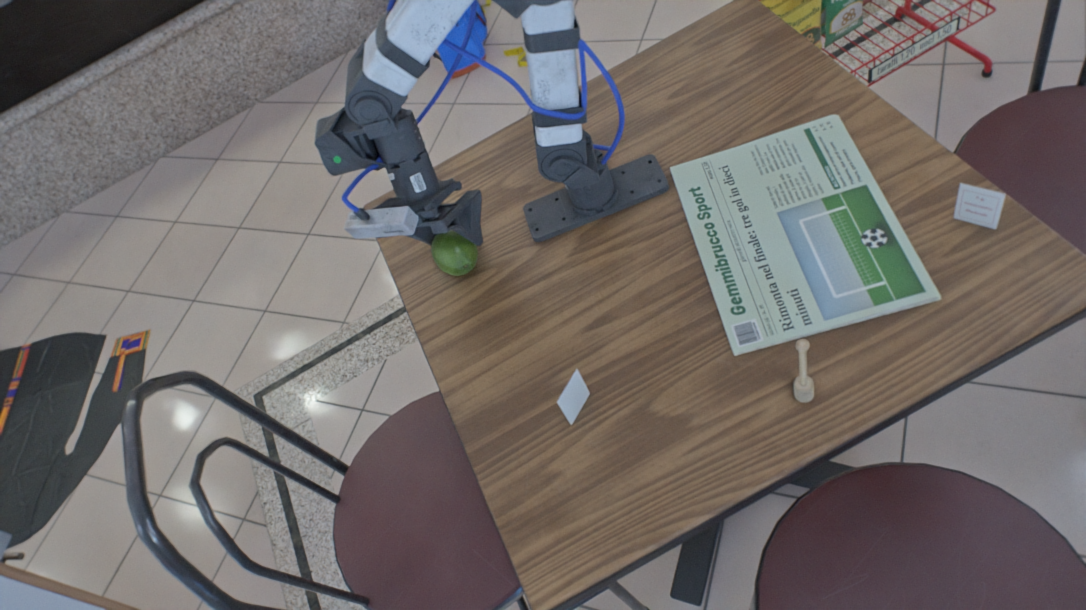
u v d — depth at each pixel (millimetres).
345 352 2067
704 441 857
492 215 1142
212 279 2599
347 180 2680
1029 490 1415
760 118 1094
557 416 927
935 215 928
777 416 848
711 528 1501
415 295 1099
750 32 1196
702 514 814
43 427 2435
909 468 1053
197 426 2263
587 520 846
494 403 963
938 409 1540
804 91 1097
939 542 990
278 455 1944
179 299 2591
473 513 1197
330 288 2416
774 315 911
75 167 2968
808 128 1048
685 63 1201
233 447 1094
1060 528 1369
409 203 989
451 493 1226
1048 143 1262
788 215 982
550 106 928
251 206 2754
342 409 1966
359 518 1251
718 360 906
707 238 999
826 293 906
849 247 930
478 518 1190
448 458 1263
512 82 913
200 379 1082
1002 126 1306
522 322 1019
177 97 2954
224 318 2479
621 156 1132
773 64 1144
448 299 1077
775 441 834
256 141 2962
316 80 3073
